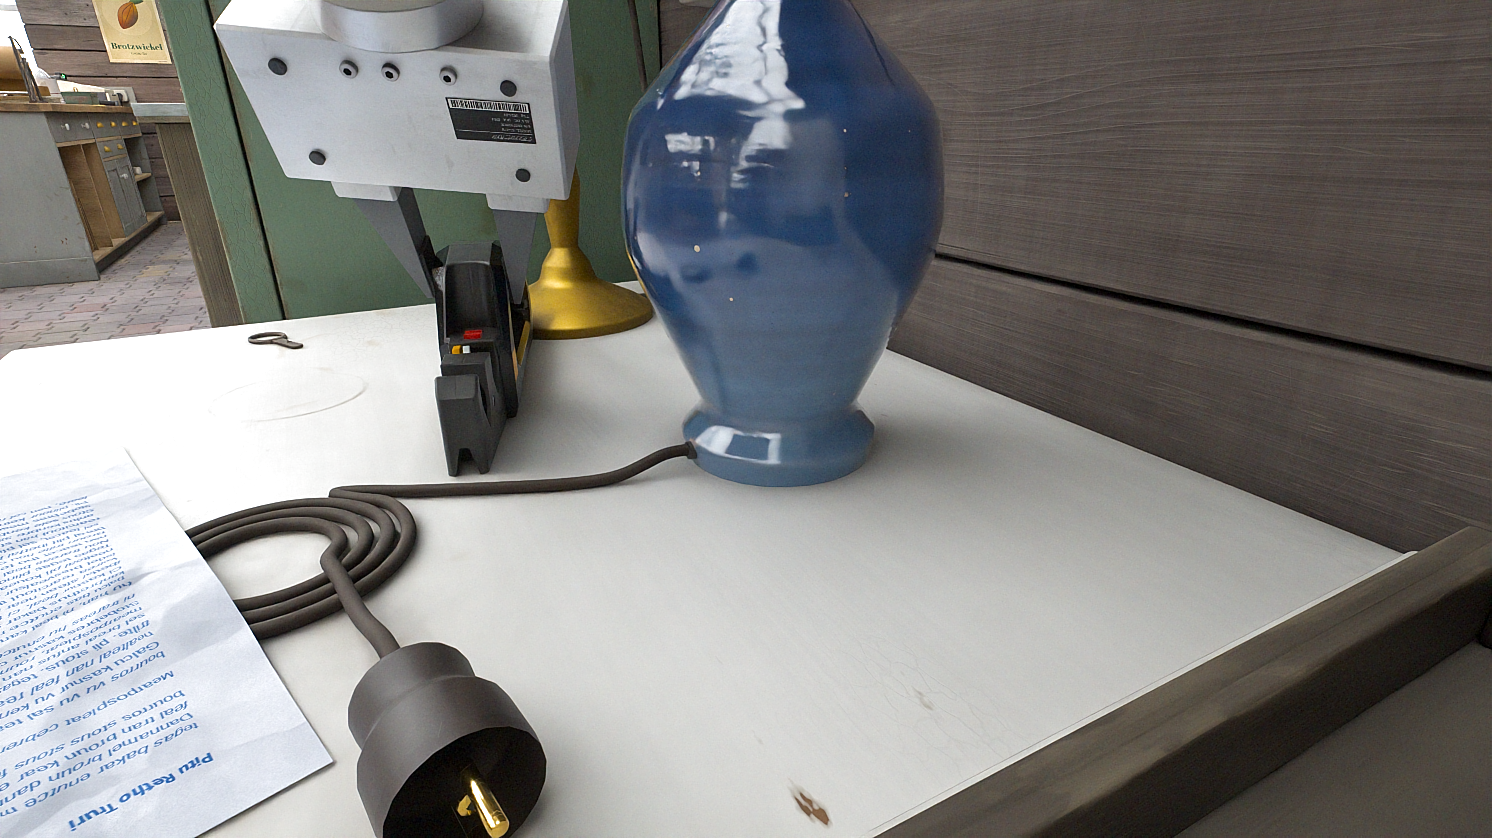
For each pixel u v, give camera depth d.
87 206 4.594
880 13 0.470
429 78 0.286
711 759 0.190
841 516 0.303
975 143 0.422
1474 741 0.122
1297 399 0.301
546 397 0.434
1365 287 0.275
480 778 0.151
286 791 0.183
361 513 0.305
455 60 0.280
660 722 0.202
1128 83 0.339
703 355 0.311
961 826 0.086
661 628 0.239
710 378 0.320
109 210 4.963
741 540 0.287
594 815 0.176
